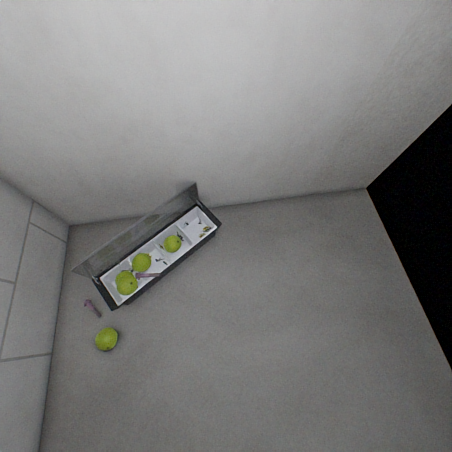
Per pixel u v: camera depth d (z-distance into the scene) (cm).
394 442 68.6
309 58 48.3
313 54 47.7
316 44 46.0
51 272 82.3
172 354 77.8
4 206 66.6
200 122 59.0
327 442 68.5
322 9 40.8
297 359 77.3
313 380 74.9
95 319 82.2
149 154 66.6
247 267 89.9
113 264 80.9
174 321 82.0
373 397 73.0
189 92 51.3
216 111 56.7
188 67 46.4
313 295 85.7
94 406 71.9
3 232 65.2
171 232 90.7
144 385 74.2
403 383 74.6
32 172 66.5
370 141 75.6
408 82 57.1
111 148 62.6
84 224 97.3
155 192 84.3
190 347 78.6
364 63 51.0
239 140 66.7
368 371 75.9
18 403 62.9
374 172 93.6
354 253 92.4
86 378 74.9
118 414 71.1
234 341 79.4
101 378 74.9
